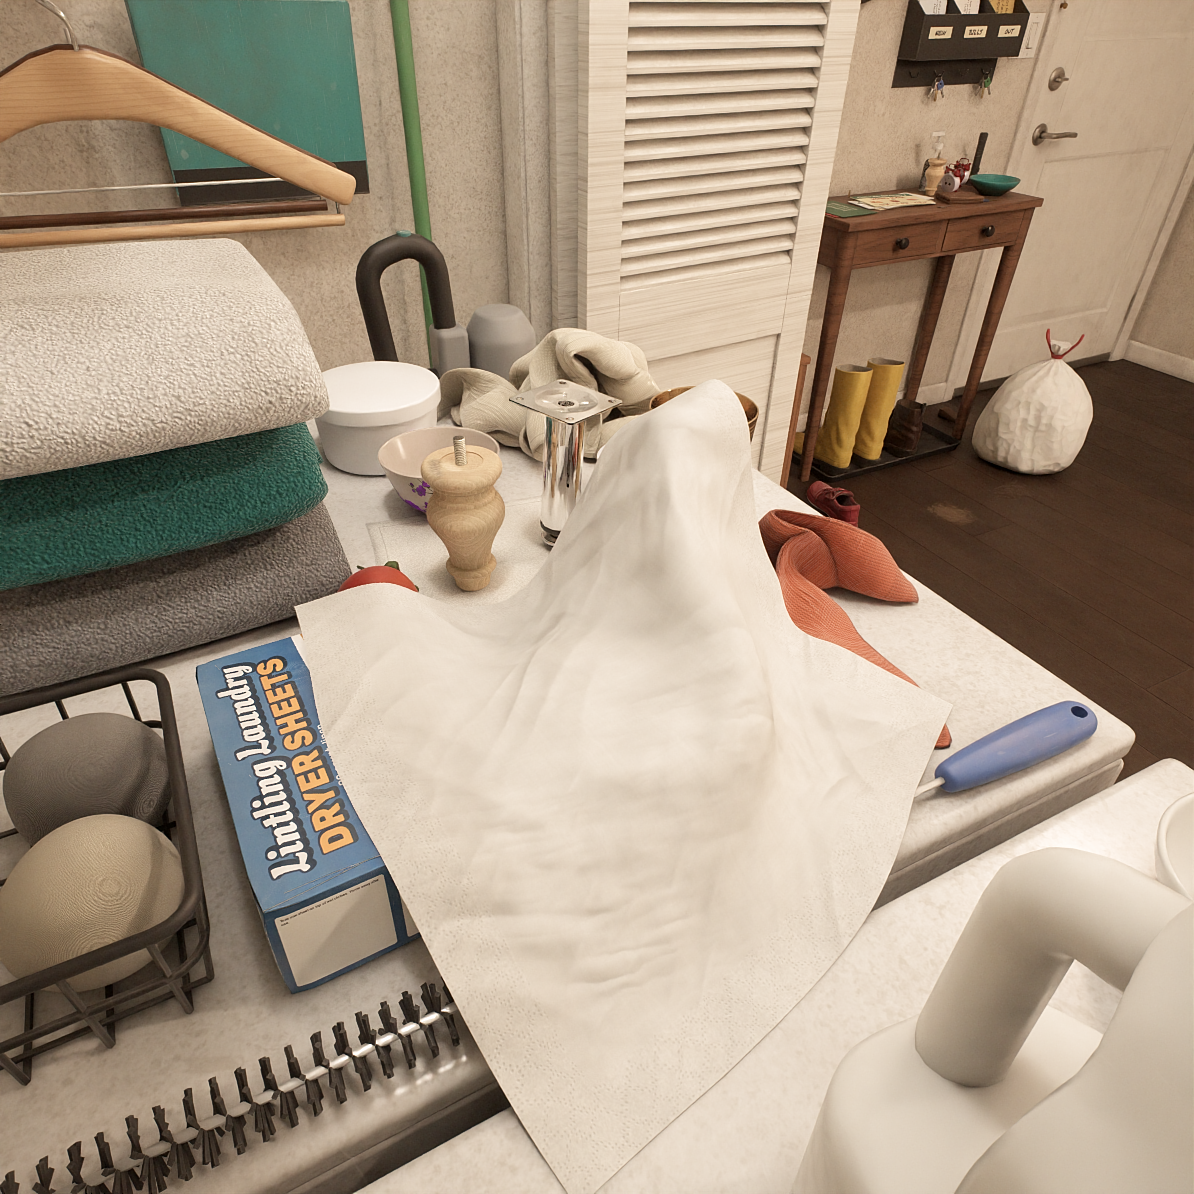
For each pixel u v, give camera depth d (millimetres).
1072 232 3256
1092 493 2795
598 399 604
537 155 1257
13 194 872
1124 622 2222
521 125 1229
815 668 533
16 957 329
